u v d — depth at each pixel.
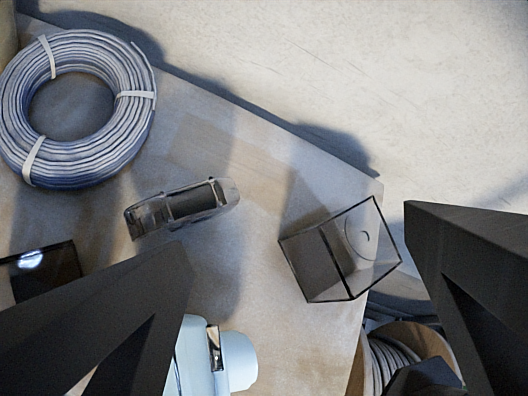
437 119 0.356
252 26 0.313
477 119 0.332
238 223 0.365
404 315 1.334
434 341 0.901
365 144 0.438
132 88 0.303
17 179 0.275
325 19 0.285
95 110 0.326
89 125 0.319
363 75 0.335
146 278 0.060
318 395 0.352
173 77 0.374
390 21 0.265
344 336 0.385
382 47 0.294
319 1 0.268
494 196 0.448
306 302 0.375
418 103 0.345
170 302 0.066
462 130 0.357
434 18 0.245
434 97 0.329
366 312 1.359
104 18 0.333
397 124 0.386
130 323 0.053
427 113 0.353
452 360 0.812
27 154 0.246
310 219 0.404
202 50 0.358
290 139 0.420
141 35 0.352
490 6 0.211
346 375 0.373
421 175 0.462
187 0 0.296
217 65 0.376
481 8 0.217
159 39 0.353
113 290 0.050
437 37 0.262
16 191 0.272
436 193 0.491
